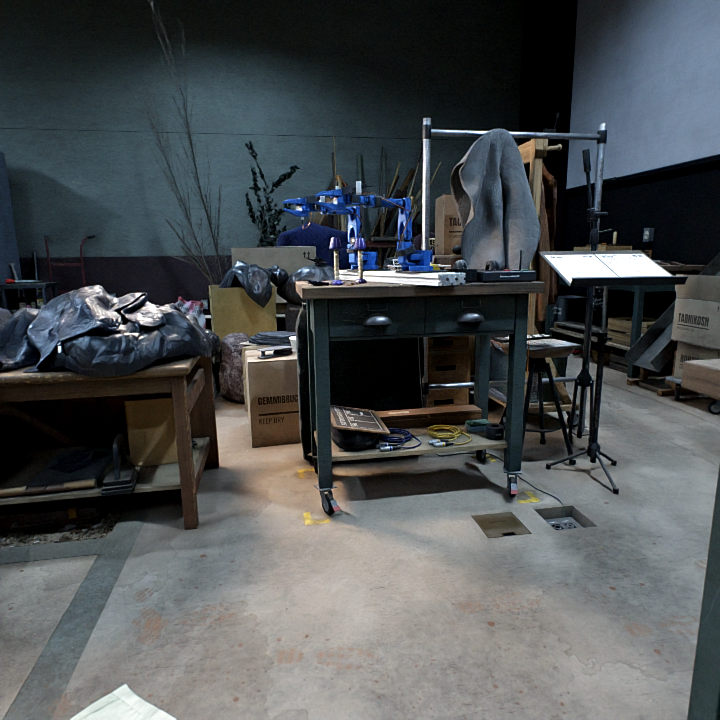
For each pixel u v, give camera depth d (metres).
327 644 1.297
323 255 5.345
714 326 2.997
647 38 4.406
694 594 1.468
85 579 1.574
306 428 2.357
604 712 1.095
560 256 2.166
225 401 3.505
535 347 2.257
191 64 5.821
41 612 1.429
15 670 1.228
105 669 1.228
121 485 1.816
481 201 2.459
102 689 1.171
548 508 1.980
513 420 2.012
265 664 1.236
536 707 1.109
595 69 5.111
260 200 5.814
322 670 1.216
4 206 5.444
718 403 3.056
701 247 3.992
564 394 2.826
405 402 2.416
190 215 5.695
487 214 2.455
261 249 4.503
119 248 6.050
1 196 5.393
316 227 5.324
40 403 2.212
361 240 1.913
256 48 5.904
